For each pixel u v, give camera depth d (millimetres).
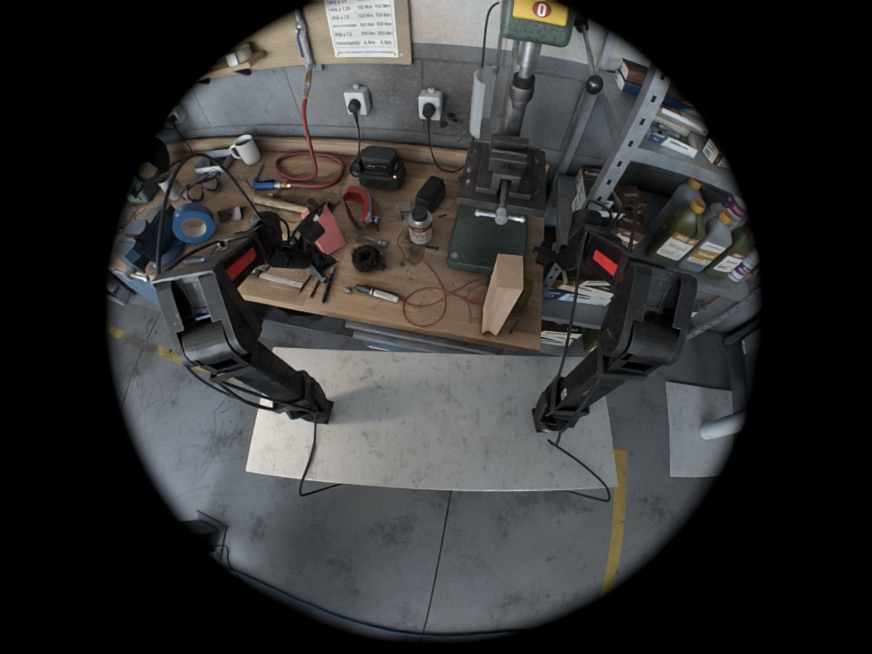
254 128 1107
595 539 1251
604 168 602
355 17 689
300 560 1227
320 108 994
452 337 800
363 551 1255
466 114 929
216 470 1401
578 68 722
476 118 844
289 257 618
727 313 899
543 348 1572
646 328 319
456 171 1052
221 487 1364
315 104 981
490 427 642
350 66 843
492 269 834
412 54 786
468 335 778
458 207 985
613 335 339
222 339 323
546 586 1166
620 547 1221
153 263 883
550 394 554
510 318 799
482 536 1283
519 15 344
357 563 1230
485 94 857
